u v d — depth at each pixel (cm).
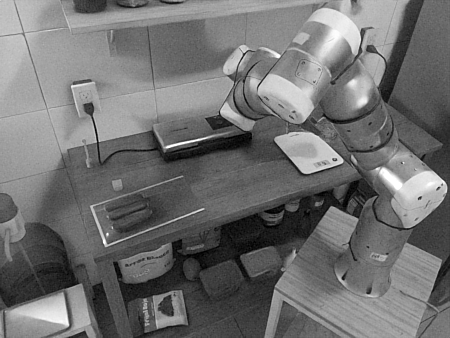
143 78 132.8
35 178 138.7
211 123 139.6
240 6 109.9
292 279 110.4
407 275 113.3
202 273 165.3
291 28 146.8
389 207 87.5
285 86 61.6
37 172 137.6
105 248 106.0
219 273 166.0
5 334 123.0
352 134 75.7
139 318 156.6
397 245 95.0
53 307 130.8
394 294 108.4
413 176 82.8
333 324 101.5
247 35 140.3
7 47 108.8
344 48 63.3
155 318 153.5
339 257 115.8
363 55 166.1
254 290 170.5
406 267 115.4
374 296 107.0
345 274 109.7
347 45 63.4
